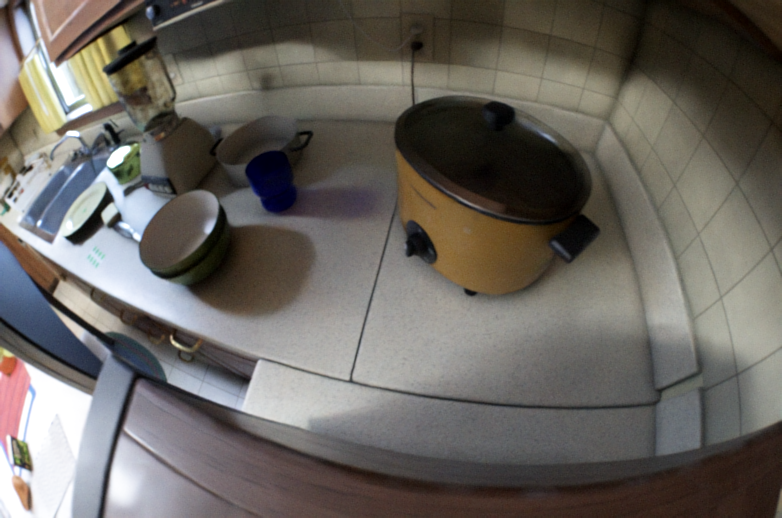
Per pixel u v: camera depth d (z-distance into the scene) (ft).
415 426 1.130
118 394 0.282
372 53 2.013
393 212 1.837
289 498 0.228
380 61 2.059
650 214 1.367
